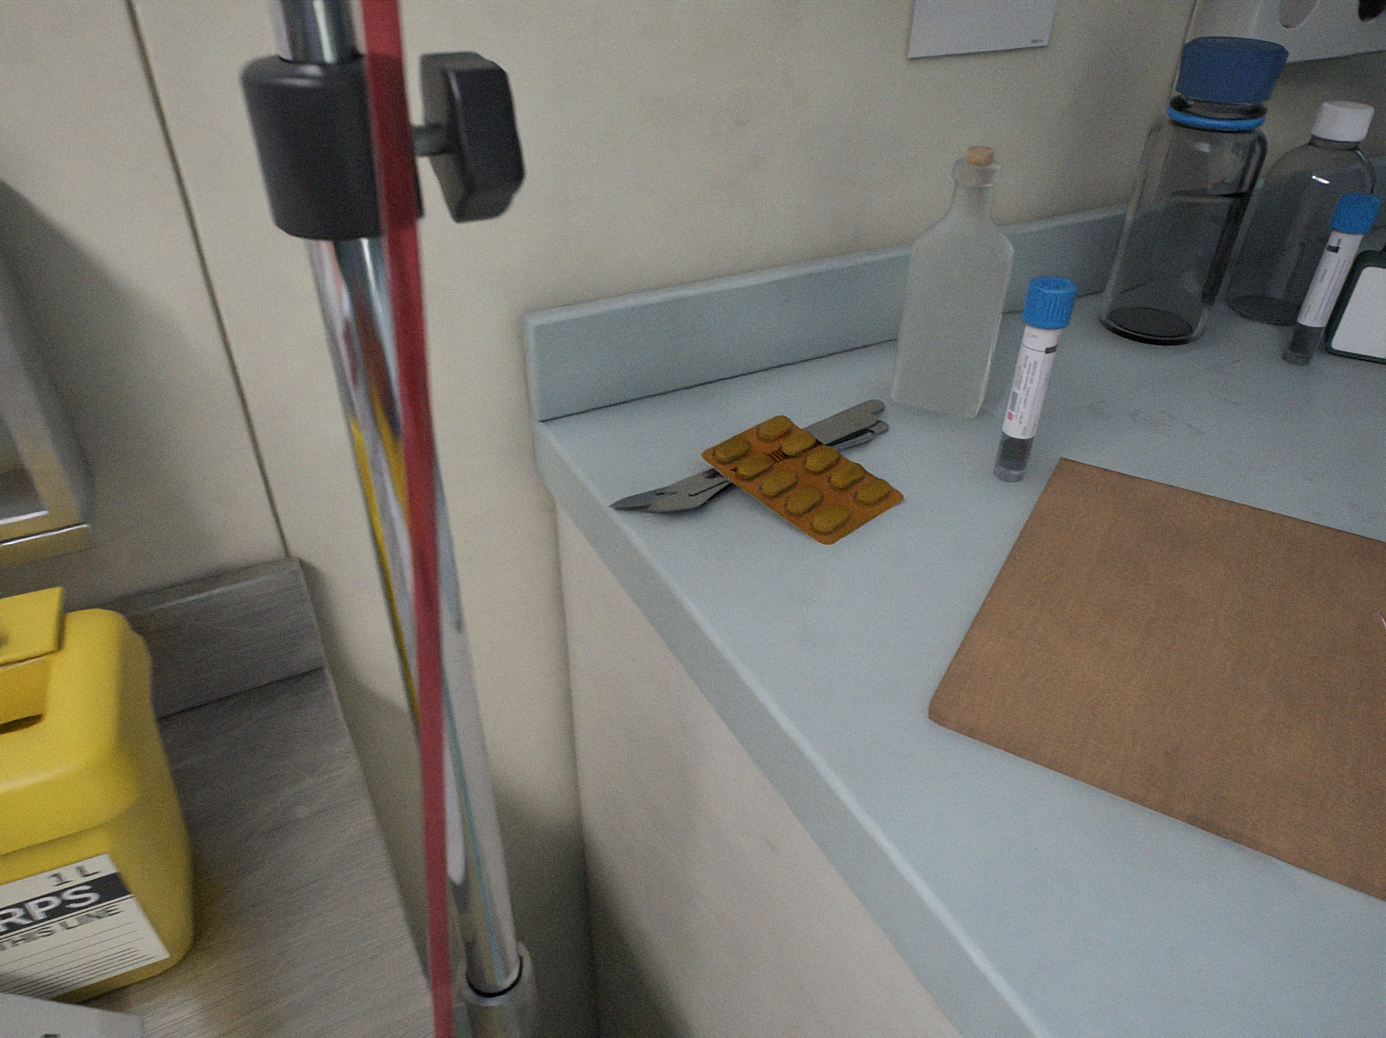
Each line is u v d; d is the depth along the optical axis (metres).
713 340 0.553
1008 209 0.632
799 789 0.350
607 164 0.485
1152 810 0.317
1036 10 0.557
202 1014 0.378
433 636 0.317
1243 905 0.289
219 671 0.508
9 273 0.381
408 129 0.235
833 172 0.552
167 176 0.397
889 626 0.391
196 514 0.477
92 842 0.332
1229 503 0.461
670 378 0.552
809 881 0.388
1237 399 0.561
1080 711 0.348
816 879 0.382
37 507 0.390
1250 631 0.385
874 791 0.322
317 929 0.408
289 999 0.383
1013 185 0.623
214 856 0.437
